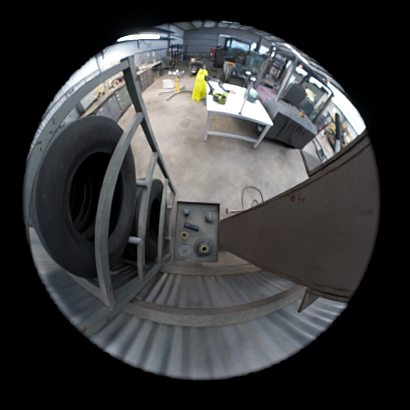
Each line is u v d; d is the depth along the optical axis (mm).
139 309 317
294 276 105
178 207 690
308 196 110
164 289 708
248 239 291
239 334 236
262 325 264
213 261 612
